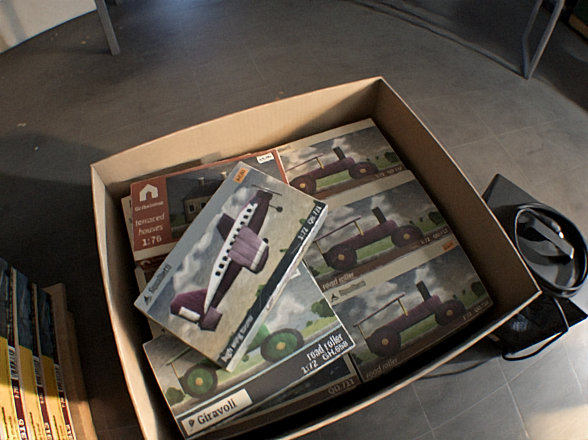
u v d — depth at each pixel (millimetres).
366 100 569
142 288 433
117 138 1073
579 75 1387
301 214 399
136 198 455
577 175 1004
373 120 610
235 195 408
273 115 519
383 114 571
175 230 430
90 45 1426
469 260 475
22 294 541
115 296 373
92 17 1611
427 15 1533
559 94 1259
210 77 1220
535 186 973
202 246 375
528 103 1196
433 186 509
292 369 348
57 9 1541
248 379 341
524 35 1479
